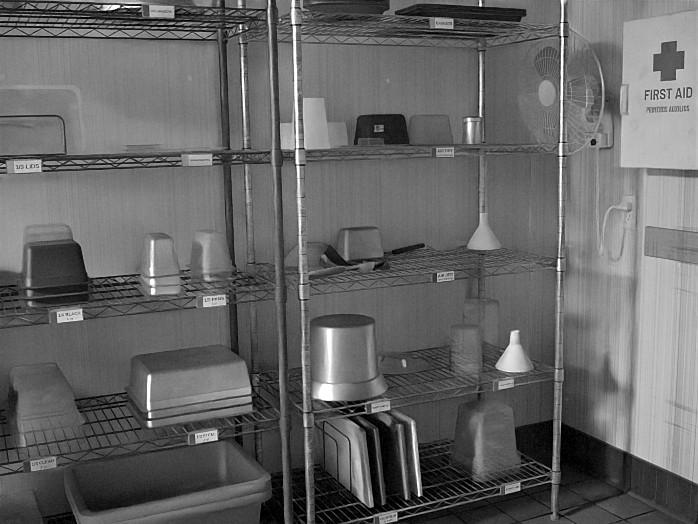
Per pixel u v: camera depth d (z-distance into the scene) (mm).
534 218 3132
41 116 1943
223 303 2144
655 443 2813
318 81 2691
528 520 2742
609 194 2920
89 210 2434
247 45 2574
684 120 2412
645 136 2557
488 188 3028
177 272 2141
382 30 2642
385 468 2621
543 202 3144
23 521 2149
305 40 2653
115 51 2407
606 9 2850
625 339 2907
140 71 2445
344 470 2599
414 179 2890
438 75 2878
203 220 2586
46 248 2005
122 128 2444
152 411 2174
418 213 2915
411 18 2451
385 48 2778
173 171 2526
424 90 2862
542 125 3096
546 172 3132
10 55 2286
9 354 2387
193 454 2580
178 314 2590
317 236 2760
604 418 3038
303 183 2192
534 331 3205
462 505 2869
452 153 2382
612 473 3003
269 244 2691
